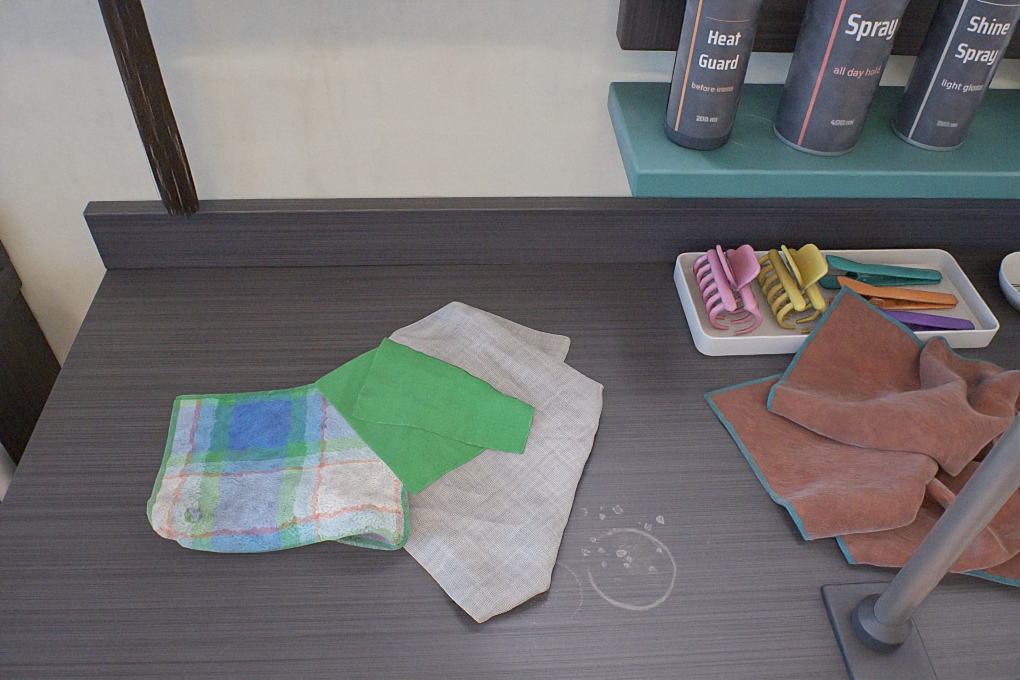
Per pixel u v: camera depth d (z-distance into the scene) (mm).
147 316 644
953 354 633
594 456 560
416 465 534
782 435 574
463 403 568
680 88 515
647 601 484
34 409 736
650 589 490
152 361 609
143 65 535
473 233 676
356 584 486
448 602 480
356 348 626
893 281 692
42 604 469
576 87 607
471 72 594
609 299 675
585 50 586
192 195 616
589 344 637
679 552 509
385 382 576
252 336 632
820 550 512
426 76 594
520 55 586
